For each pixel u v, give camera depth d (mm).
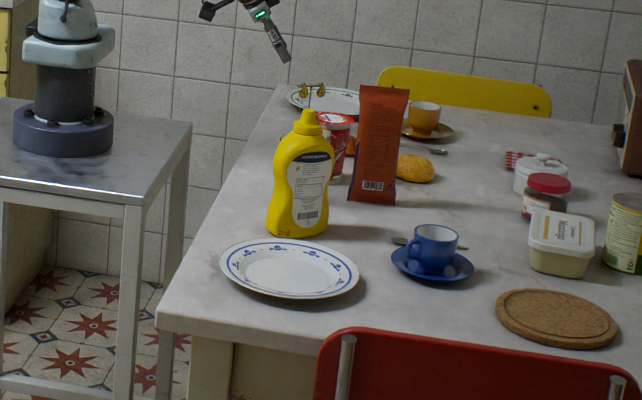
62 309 3133
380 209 1900
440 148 2215
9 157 1940
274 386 1576
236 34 3079
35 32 1984
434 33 2961
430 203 1940
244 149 2134
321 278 1626
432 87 2582
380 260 1710
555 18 2885
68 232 3343
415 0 2951
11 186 1857
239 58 3094
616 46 2870
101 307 3159
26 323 3047
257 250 1681
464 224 1863
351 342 1385
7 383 2393
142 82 3173
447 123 2369
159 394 2323
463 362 1391
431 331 1510
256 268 1643
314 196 1755
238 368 1582
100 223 3312
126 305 1870
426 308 1572
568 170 2145
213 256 1683
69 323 3062
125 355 1894
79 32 1935
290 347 1490
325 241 1762
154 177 1898
